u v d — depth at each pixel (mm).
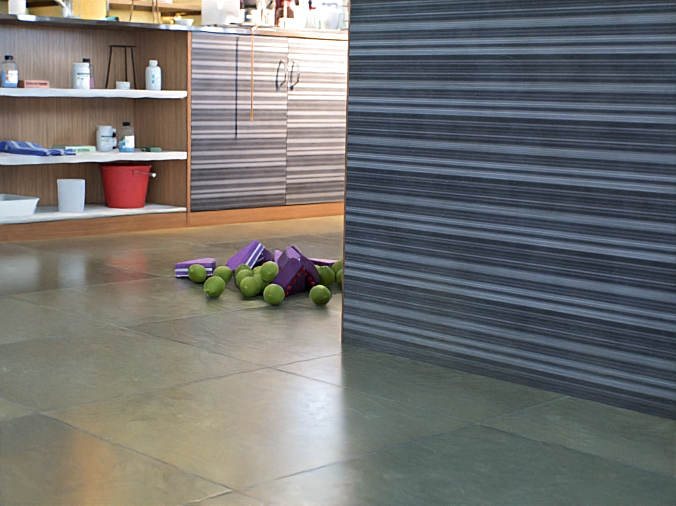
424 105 2758
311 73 5832
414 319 2831
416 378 2657
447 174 2724
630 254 2399
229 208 5562
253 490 1894
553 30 2489
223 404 2405
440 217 2749
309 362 2791
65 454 2058
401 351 2869
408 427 2268
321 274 3826
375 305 2920
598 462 2076
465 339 2724
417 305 2821
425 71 2748
